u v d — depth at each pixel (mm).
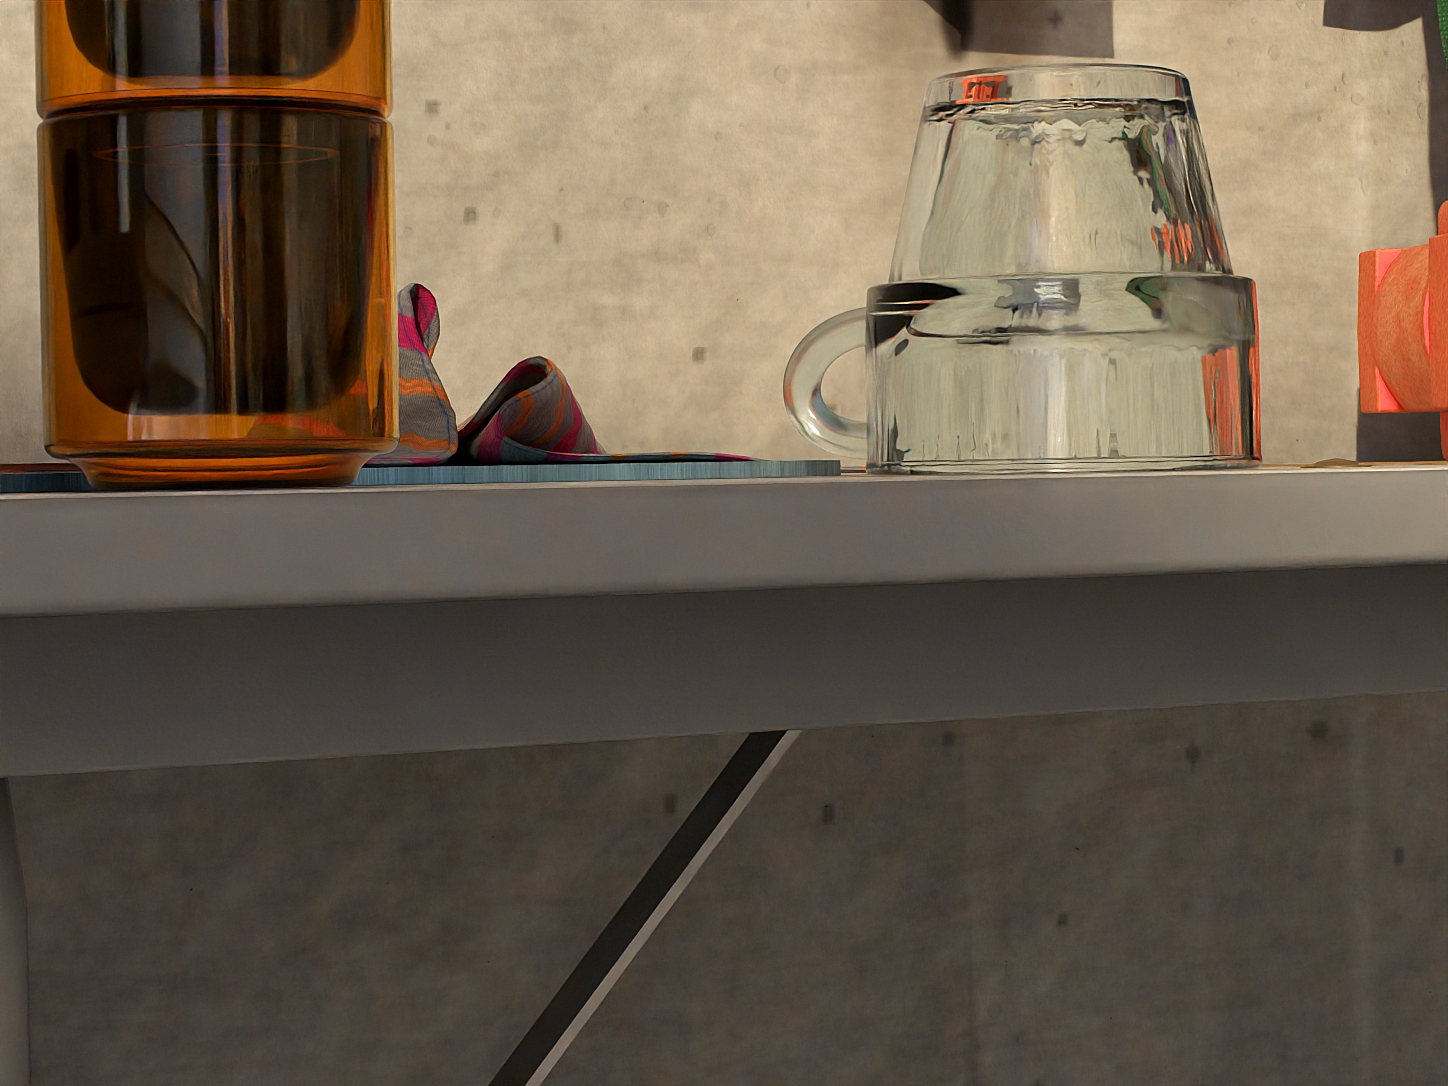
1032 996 1245
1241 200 1288
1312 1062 1307
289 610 642
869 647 703
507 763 1144
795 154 1195
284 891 1107
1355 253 1314
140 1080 1084
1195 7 1277
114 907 1079
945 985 1227
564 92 1152
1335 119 1309
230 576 583
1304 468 795
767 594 691
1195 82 1277
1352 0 1312
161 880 1087
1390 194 1322
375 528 596
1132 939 1266
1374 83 1317
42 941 1068
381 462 873
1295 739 1302
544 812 1151
